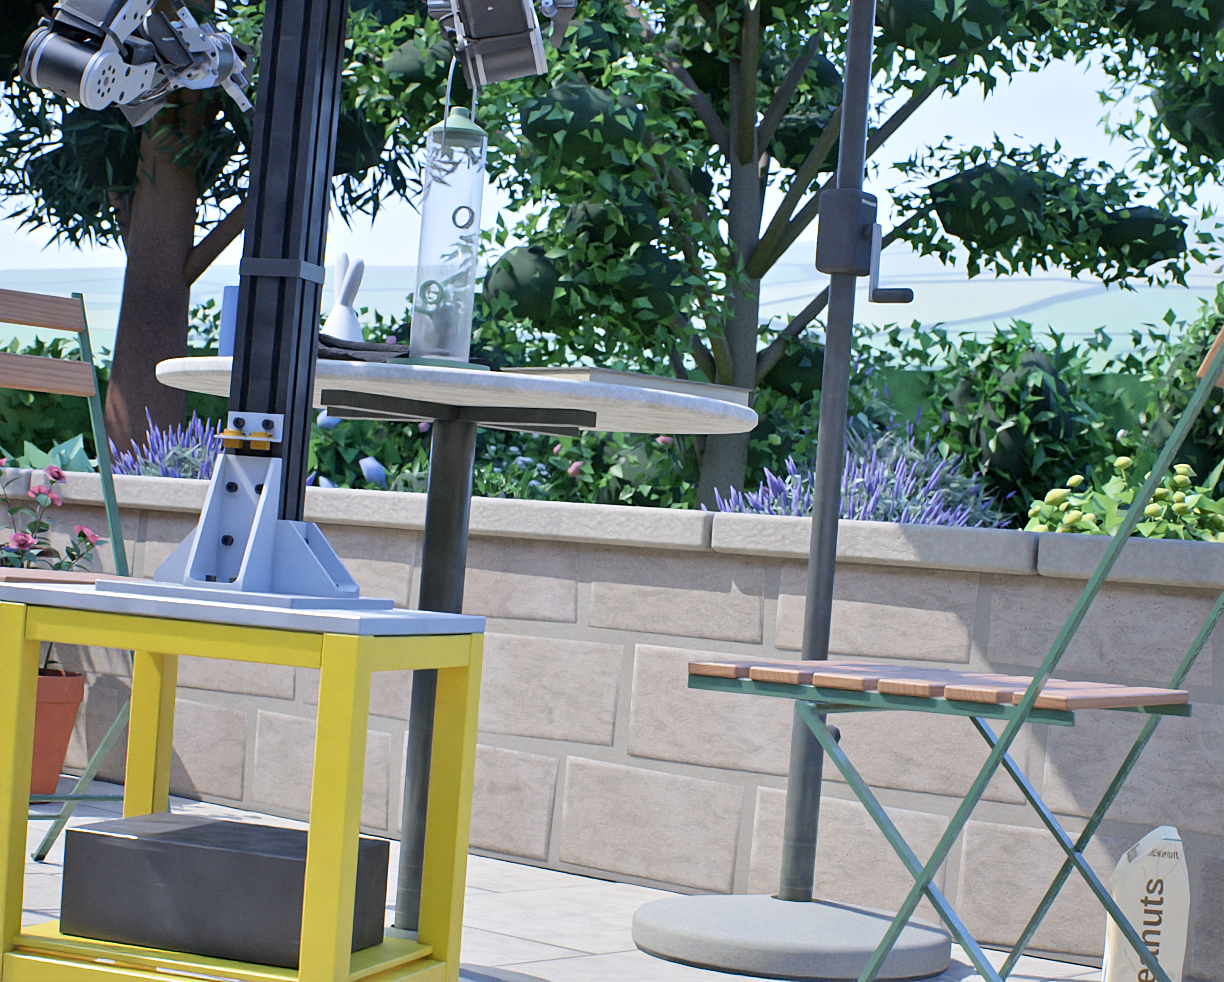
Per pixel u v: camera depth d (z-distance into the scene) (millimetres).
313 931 2103
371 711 4474
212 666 4757
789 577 3902
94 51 2311
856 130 3448
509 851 4236
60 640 2187
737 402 2886
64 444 6544
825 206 3450
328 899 2100
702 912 3359
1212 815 3410
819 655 3428
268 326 2300
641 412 2698
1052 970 3454
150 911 2213
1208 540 4265
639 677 4079
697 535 3991
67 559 5071
